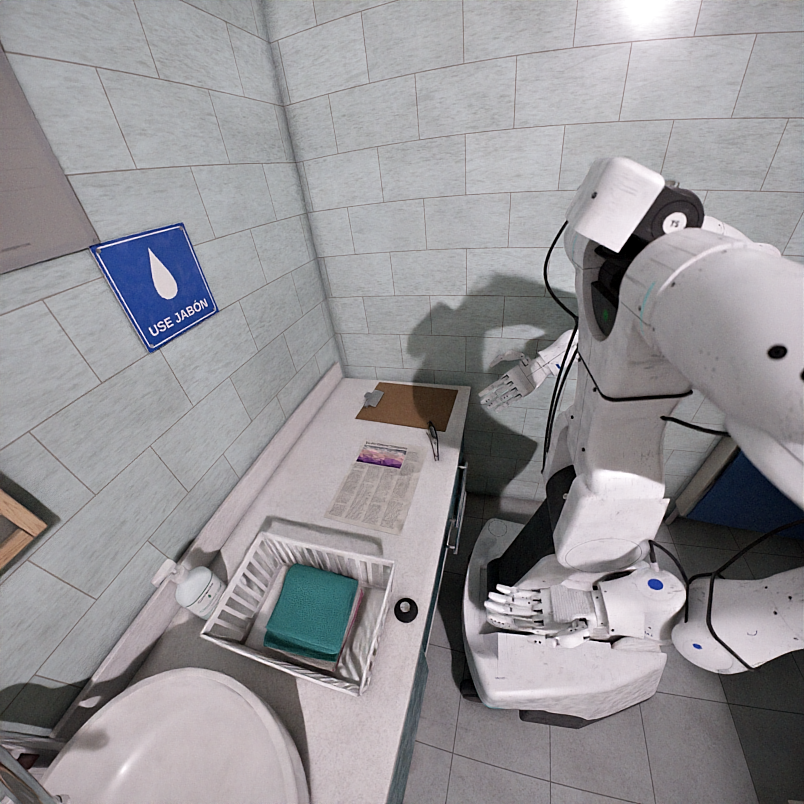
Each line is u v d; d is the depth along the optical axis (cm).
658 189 21.8
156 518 57.1
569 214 30.8
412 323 112.0
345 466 90.7
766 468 14.3
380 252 98.9
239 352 76.4
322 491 84.1
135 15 40.5
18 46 29.1
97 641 45.6
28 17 29.1
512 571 72.4
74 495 42.9
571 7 52.7
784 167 57.0
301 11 63.6
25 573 36.5
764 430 14.7
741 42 47.9
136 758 38.3
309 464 92.8
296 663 51.4
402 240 94.6
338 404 115.7
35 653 37.0
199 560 65.8
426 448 92.9
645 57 54.1
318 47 67.8
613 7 50.8
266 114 72.8
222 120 60.8
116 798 34.7
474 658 76.0
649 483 37.8
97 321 44.5
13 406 35.1
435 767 80.3
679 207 22.3
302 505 80.9
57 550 40.5
